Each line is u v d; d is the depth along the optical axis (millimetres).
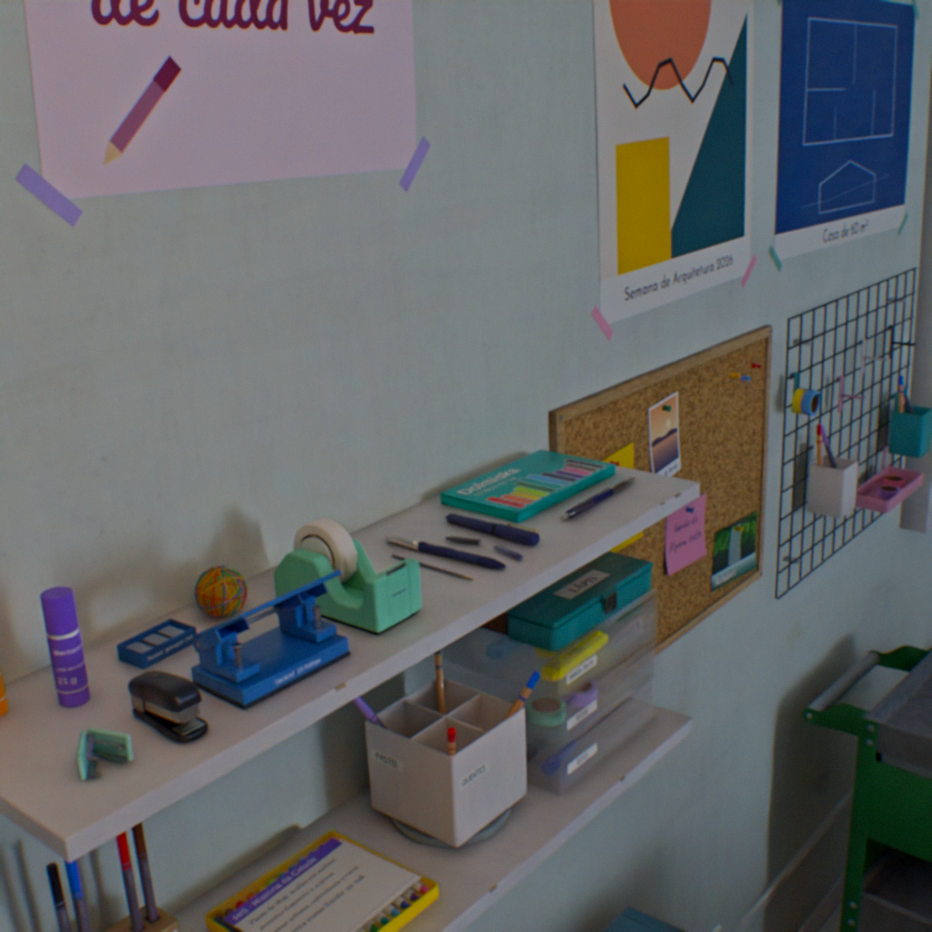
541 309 1372
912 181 2268
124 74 891
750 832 2188
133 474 966
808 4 1782
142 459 970
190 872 1092
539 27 1278
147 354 956
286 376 1080
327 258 1093
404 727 1229
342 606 972
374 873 1098
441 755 1116
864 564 2422
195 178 961
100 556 954
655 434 1615
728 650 1956
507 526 1144
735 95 1647
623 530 1170
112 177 900
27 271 859
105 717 849
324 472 1140
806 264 1935
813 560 2189
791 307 1917
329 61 1050
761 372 1849
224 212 991
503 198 1281
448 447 1282
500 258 1295
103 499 947
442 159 1193
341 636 925
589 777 1270
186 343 985
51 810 738
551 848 1171
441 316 1235
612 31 1386
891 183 2178
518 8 1245
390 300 1170
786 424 1981
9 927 943
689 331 1659
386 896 1065
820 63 1849
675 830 1921
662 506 1225
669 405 1631
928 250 2357
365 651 933
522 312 1344
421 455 1249
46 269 871
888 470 2343
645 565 1310
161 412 977
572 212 1387
